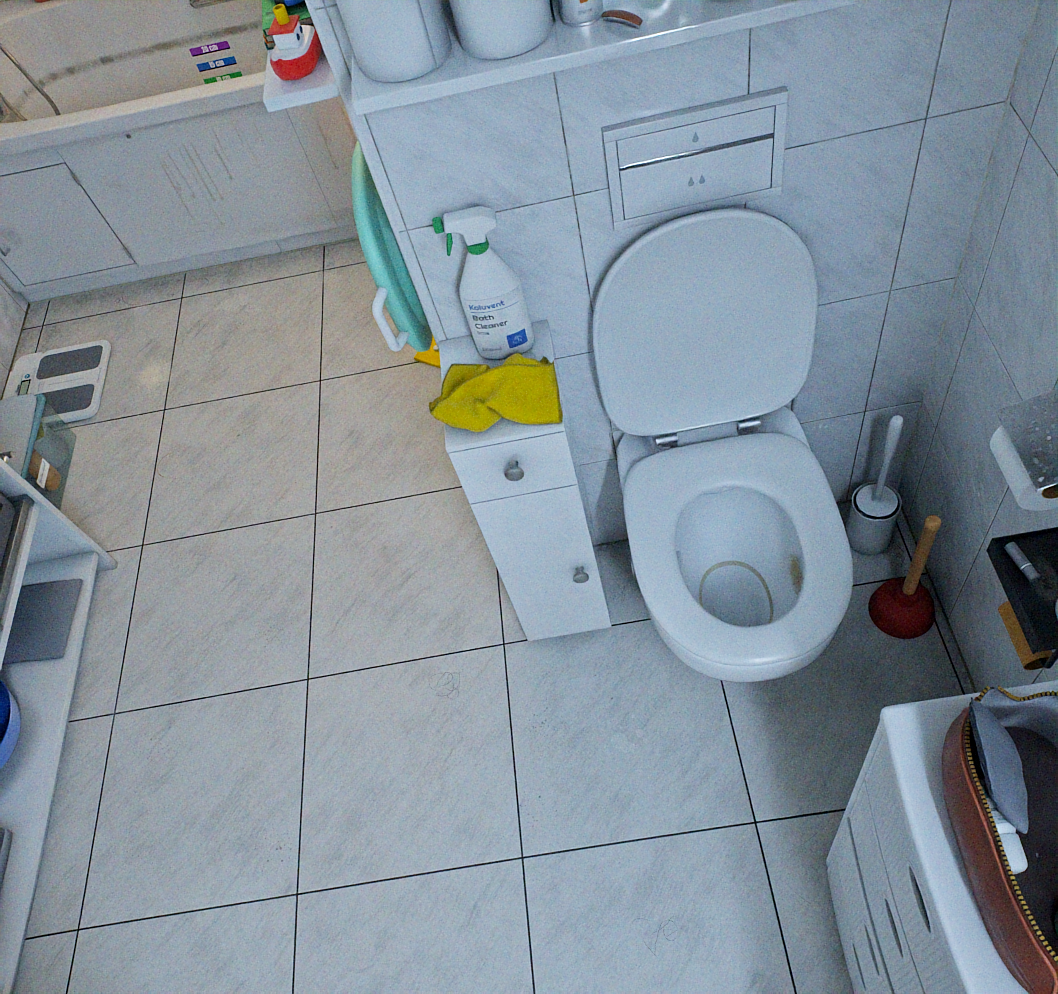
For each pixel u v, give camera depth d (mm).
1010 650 1638
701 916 1705
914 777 1019
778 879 1718
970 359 1579
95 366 2760
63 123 2500
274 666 2135
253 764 2012
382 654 2105
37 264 2858
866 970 1415
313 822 1920
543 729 1945
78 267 2883
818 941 1653
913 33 1201
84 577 2252
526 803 1867
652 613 1558
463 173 1296
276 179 2701
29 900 1852
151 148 2581
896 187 1401
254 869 1888
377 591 2199
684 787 1834
